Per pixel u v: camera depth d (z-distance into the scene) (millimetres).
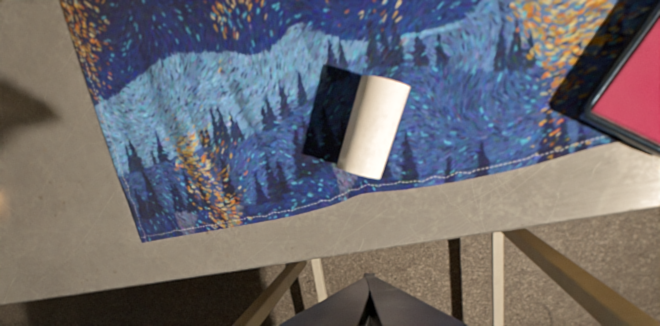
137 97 329
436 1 253
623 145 258
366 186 308
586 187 272
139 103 331
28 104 360
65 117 355
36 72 346
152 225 375
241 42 293
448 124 278
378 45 271
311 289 1323
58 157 373
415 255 1187
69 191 385
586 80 249
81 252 411
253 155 323
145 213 371
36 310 1710
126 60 320
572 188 274
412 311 98
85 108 347
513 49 253
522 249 686
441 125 280
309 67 287
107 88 333
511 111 266
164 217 368
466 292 1190
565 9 238
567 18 240
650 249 1022
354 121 268
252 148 321
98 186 374
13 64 348
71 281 430
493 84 262
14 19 332
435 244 1159
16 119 369
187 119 325
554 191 278
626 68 232
